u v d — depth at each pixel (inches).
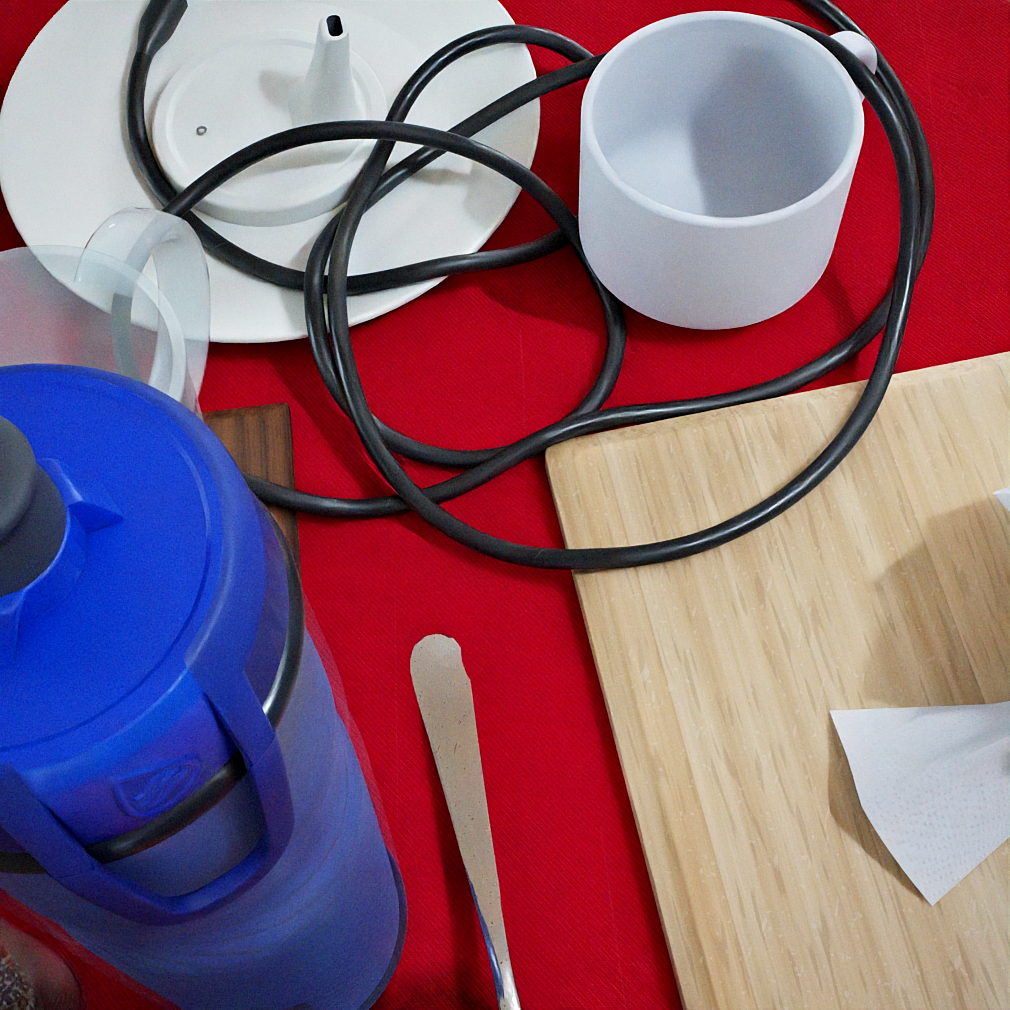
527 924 16.32
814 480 17.84
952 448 18.22
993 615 17.25
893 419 18.43
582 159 18.25
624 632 17.29
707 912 15.85
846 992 15.45
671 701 16.90
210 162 20.45
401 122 20.44
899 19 21.89
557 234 19.98
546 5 22.25
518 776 17.06
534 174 19.79
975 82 21.33
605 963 16.12
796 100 19.21
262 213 20.07
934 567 17.53
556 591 18.06
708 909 15.87
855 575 17.52
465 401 19.27
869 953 15.62
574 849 16.67
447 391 19.35
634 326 19.70
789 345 19.50
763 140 20.19
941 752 15.68
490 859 16.28
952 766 15.43
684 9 22.13
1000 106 21.12
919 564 17.56
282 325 19.15
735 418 18.51
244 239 20.26
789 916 15.81
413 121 21.08
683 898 15.97
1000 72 21.38
